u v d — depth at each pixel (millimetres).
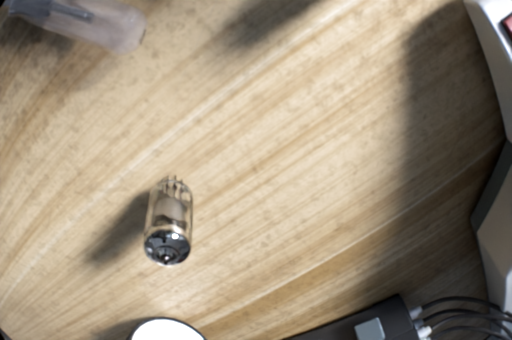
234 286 233
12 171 161
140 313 241
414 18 144
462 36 151
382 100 168
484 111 178
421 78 163
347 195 199
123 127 158
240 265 221
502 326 216
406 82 163
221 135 168
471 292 302
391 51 153
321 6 139
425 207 215
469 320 350
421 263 250
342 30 146
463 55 157
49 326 249
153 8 130
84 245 197
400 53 154
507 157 178
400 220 218
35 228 185
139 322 248
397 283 260
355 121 173
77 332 254
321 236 215
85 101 148
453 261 258
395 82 163
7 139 150
